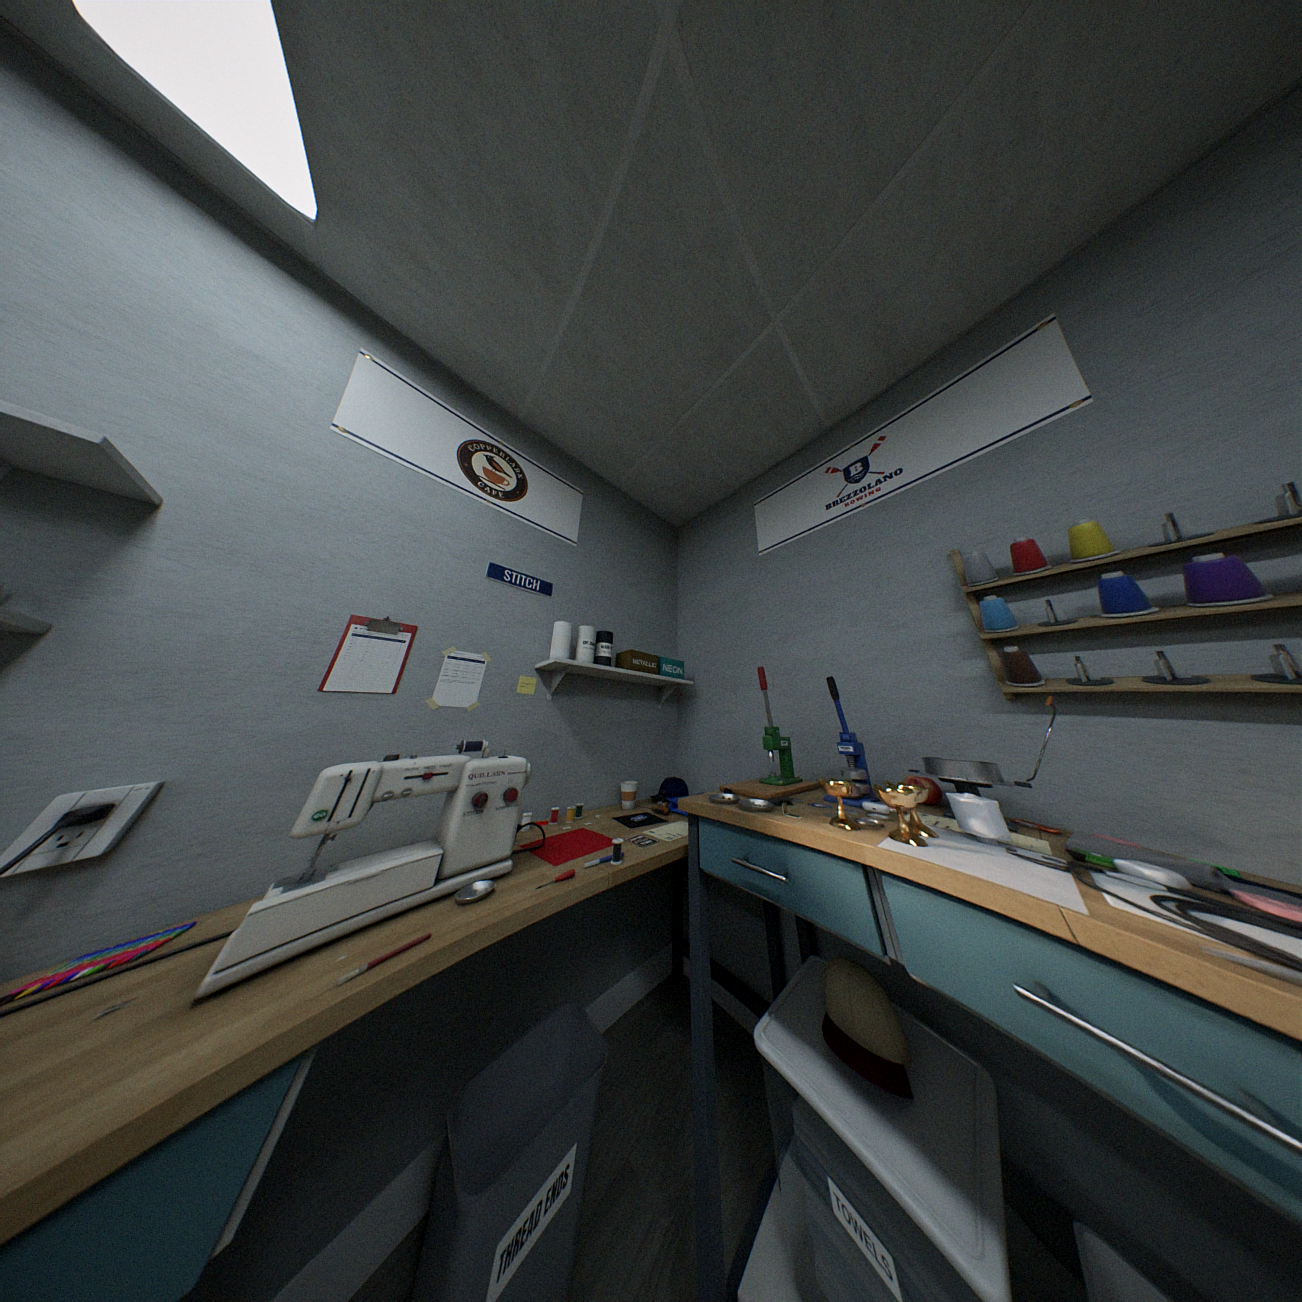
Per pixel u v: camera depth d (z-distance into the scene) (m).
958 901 0.543
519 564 1.495
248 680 0.924
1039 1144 0.918
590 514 1.882
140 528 0.900
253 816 0.891
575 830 1.152
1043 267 1.252
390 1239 0.971
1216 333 1.010
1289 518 0.829
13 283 0.928
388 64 0.956
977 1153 0.726
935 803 1.012
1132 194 1.162
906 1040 0.889
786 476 1.835
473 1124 0.872
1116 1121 0.864
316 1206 0.911
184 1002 0.581
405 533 1.217
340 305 1.290
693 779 1.808
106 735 0.818
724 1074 1.217
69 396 0.911
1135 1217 0.855
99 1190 0.445
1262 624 0.850
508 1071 0.924
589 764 1.516
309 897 0.625
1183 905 0.546
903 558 1.305
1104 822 0.896
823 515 1.602
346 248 1.210
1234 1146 0.428
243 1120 0.487
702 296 1.224
